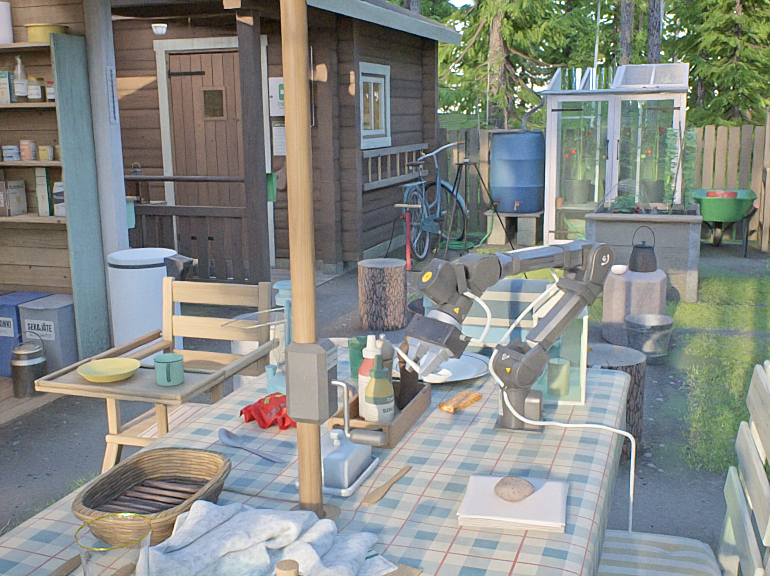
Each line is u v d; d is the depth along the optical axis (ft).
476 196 31.609
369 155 25.621
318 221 24.677
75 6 14.616
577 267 5.771
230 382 14.720
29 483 10.767
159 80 25.429
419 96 30.914
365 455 5.028
